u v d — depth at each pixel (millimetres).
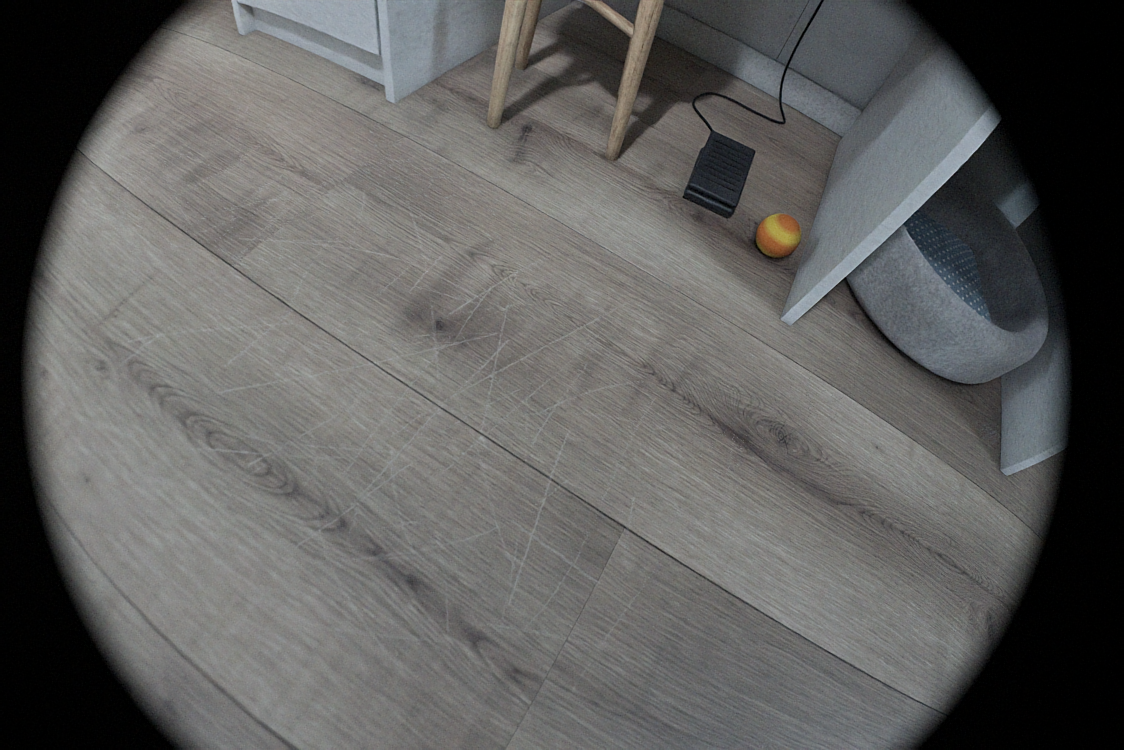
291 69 700
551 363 531
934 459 570
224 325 479
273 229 547
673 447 510
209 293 493
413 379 491
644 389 537
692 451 512
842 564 481
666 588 440
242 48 712
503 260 587
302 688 348
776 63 877
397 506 430
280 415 448
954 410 618
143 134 586
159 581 360
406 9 592
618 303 588
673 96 847
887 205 462
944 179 387
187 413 430
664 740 377
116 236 503
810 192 787
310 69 706
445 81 743
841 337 636
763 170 788
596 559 441
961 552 514
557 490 465
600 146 730
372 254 555
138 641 332
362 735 341
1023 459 548
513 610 408
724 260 660
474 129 695
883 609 464
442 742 350
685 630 424
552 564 432
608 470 484
